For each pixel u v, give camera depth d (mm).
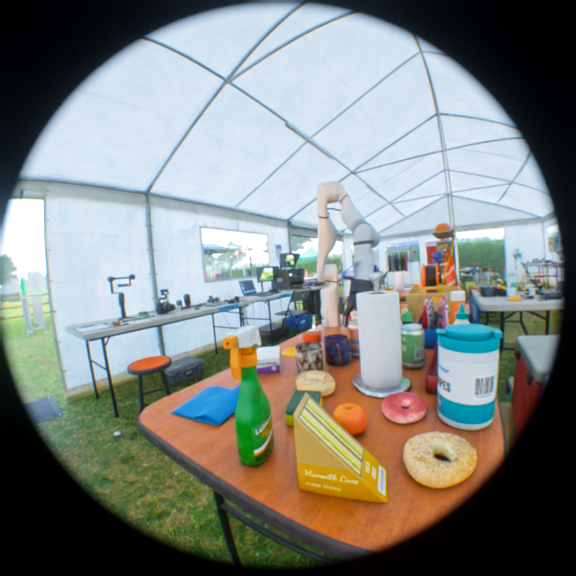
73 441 1462
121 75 1539
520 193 5496
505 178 5040
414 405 462
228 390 642
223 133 2546
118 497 1021
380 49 2105
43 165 1879
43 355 3671
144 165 2511
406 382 584
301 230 5703
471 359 379
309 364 698
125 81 1604
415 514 249
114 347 2503
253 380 395
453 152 4743
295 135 2998
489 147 3885
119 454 1379
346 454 313
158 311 2401
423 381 600
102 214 2447
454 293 675
